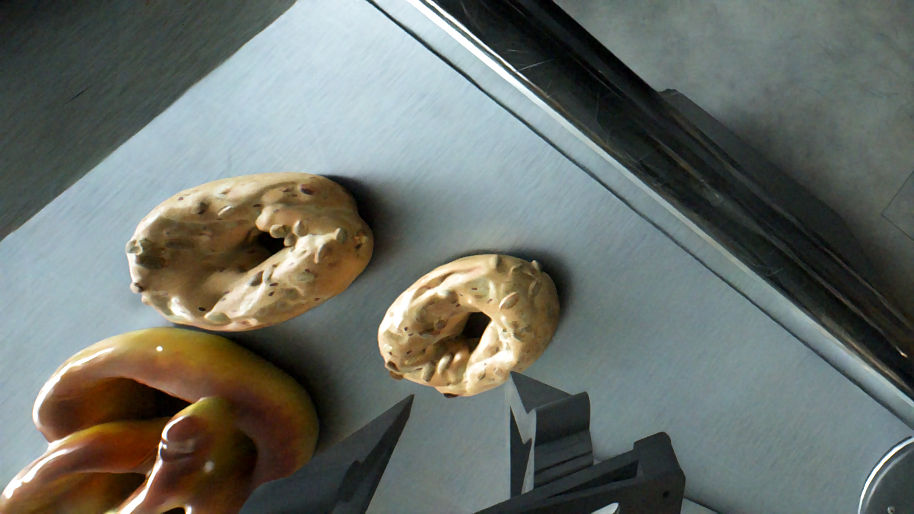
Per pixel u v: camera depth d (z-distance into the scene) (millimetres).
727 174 340
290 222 210
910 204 1259
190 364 206
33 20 208
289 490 114
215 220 201
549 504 120
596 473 142
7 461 206
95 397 198
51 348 207
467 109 247
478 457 258
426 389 249
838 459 321
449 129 245
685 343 287
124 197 211
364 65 233
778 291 275
